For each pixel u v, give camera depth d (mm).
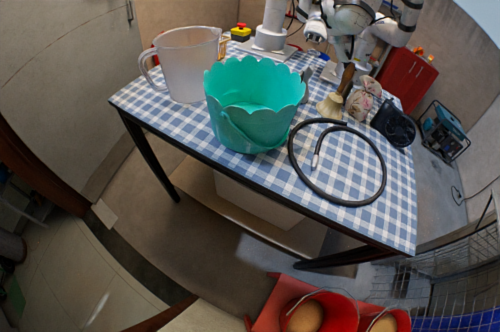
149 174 1161
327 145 402
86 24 480
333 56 2203
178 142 365
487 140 1104
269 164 353
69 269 648
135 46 882
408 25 293
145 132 1336
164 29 1422
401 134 402
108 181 1047
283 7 507
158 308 695
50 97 464
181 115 404
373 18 245
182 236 965
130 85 462
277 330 506
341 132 435
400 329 350
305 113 458
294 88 355
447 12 832
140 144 586
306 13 452
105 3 507
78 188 778
